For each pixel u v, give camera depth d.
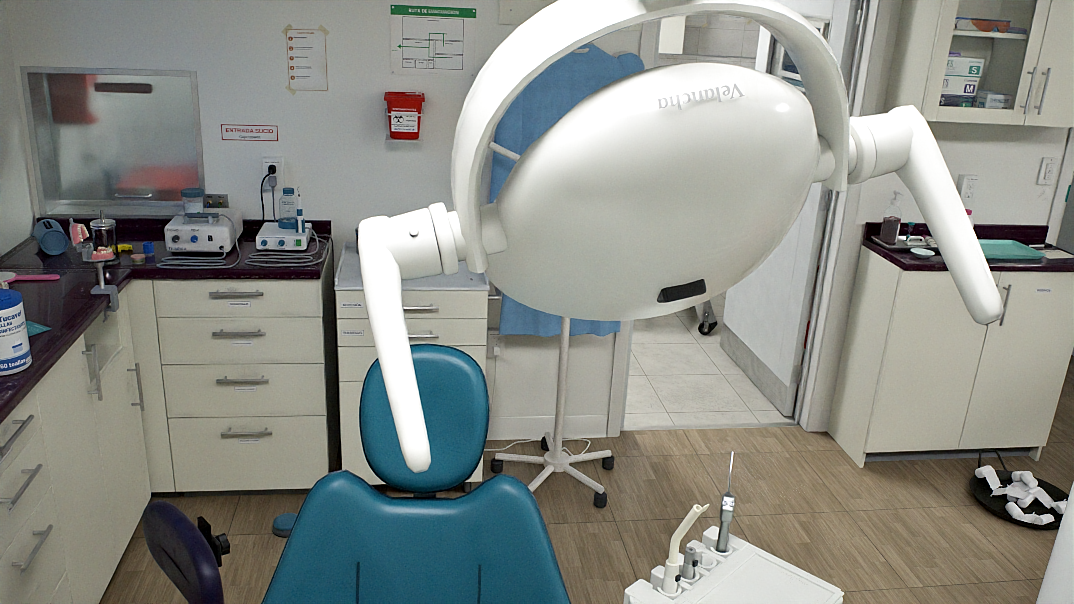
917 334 3.393
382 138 3.180
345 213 3.256
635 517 3.179
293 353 2.948
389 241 0.528
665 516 3.195
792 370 3.911
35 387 2.089
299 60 3.046
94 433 2.482
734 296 4.540
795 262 3.861
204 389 2.947
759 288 4.236
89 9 2.893
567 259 0.529
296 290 2.874
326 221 3.224
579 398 3.666
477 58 3.130
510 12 3.076
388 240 0.528
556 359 3.588
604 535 3.065
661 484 3.401
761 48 4.174
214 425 2.998
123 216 3.140
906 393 3.481
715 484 3.421
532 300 0.592
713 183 0.479
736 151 0.471
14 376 2.001
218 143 3.104
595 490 3.228
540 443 3.656
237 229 3.046
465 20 3.073
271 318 2.895
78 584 2.349
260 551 2.875
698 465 3.552
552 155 0.485
